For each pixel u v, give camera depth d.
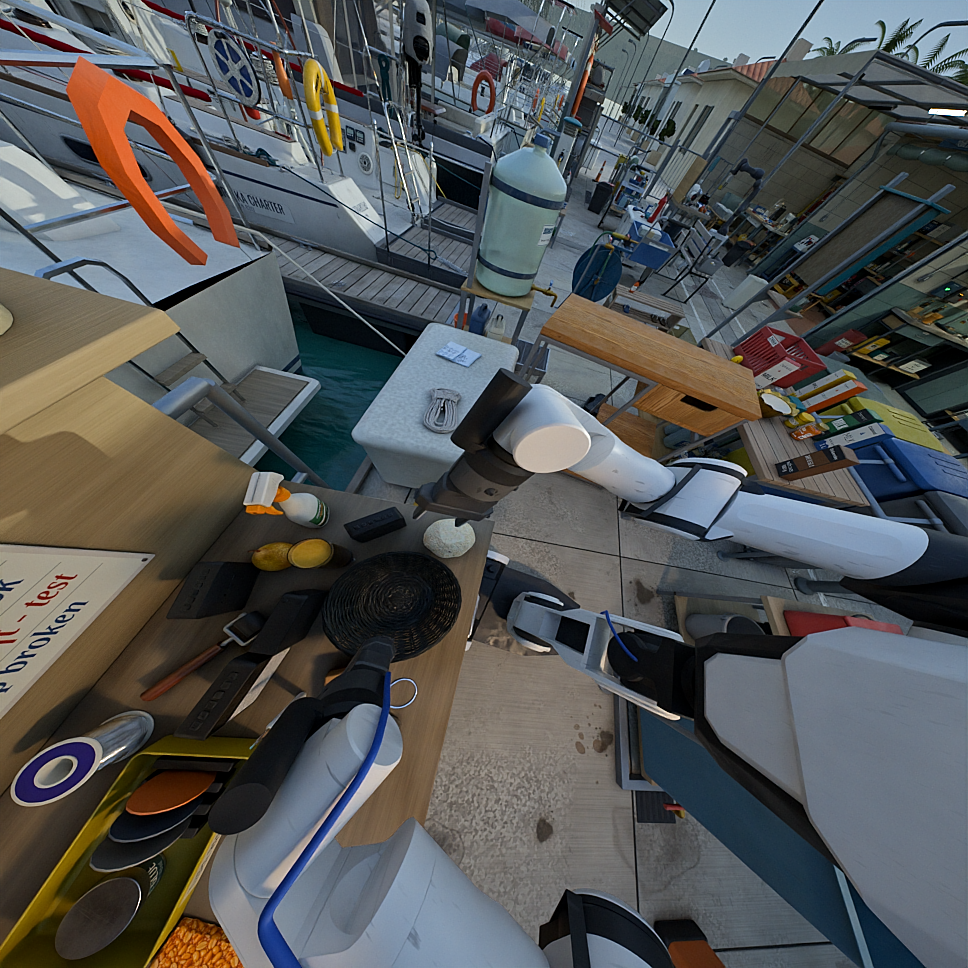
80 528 0.303
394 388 1.117
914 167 4.755
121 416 0.304
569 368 2.586
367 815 0.375
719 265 3.842
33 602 0.281
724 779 0.828
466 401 1.181
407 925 0.150
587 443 0.196
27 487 0.255
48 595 0.291
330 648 0.457
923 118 6.182
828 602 1.875
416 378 1.178
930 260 3.404
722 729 0.281
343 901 0.170
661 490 0.298
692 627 1.335
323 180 2.417
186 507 0.418
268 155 2.311
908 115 6.386
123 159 0.876
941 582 0.244
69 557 0.297
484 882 0.892
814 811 0.201
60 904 0.291
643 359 1.007
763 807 0.732
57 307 0.164
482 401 0.211
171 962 0.284
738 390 1.070
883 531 0.242
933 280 3.563
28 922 0.271
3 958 0.258
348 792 0.170
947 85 4.107
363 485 1.489
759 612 1.695
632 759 1.156
